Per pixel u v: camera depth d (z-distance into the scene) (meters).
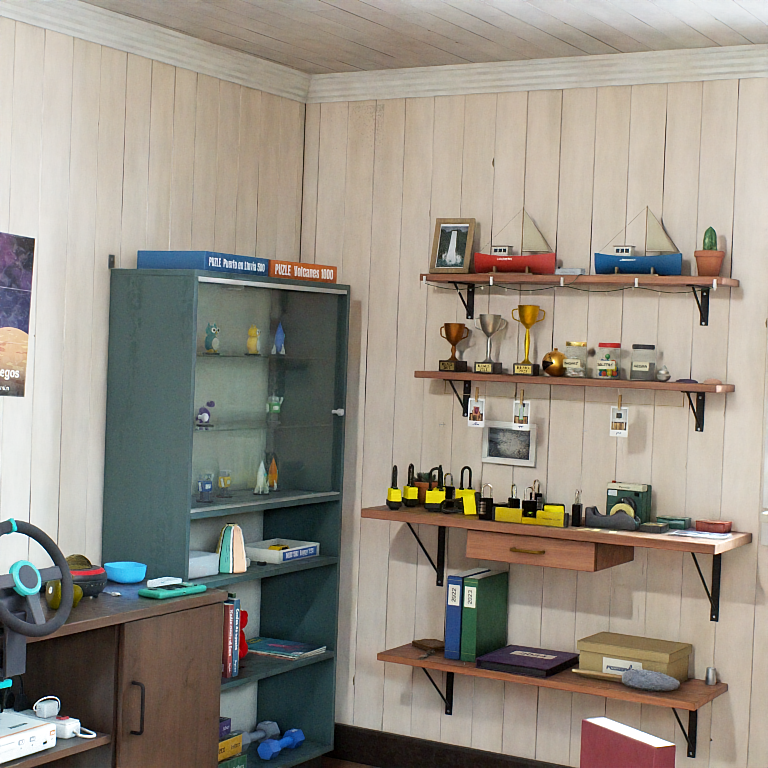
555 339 4.541
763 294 4.218
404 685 4.813
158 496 4.071
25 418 3.920
